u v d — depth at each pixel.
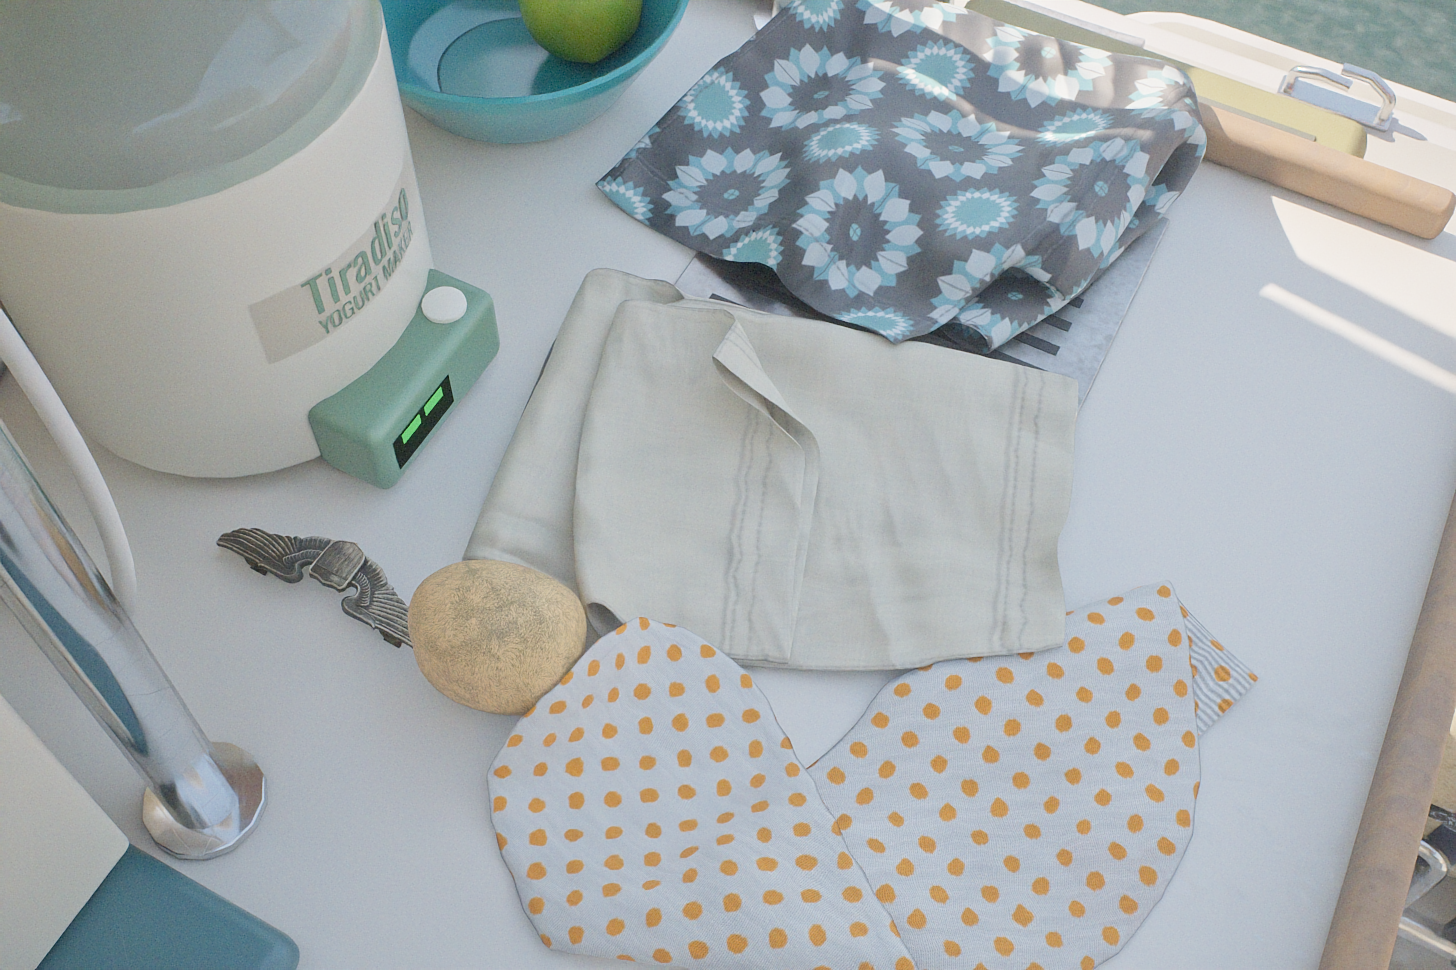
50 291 0.382
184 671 0.426
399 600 0.430
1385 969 0.370
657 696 0.420
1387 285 0.520
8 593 0.289
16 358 0.328
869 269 0.504
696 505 0.452
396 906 0.389
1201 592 0.449
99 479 0.361
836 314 0.492
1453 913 1.317
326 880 0.393
